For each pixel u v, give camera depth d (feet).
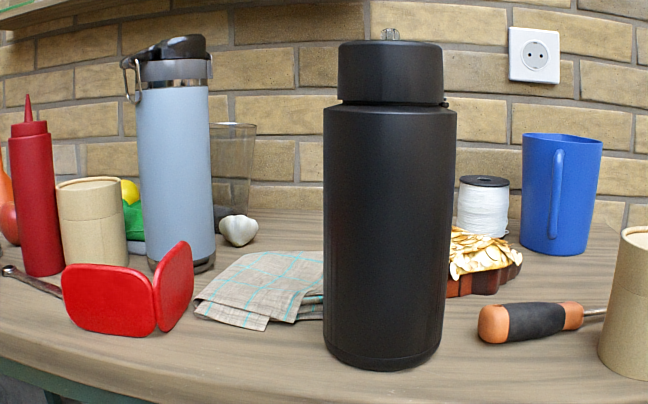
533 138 1.829
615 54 2.137
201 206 1.655
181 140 1.557
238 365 1.138
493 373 1.077
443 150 1.003
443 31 2.308
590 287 1.533
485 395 0.992
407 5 2.309
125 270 1.185
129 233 2.009
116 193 1.676
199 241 1.669
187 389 1.091
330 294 1.132
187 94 1.536
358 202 1.017
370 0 2.343
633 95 2.165
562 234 1.824
